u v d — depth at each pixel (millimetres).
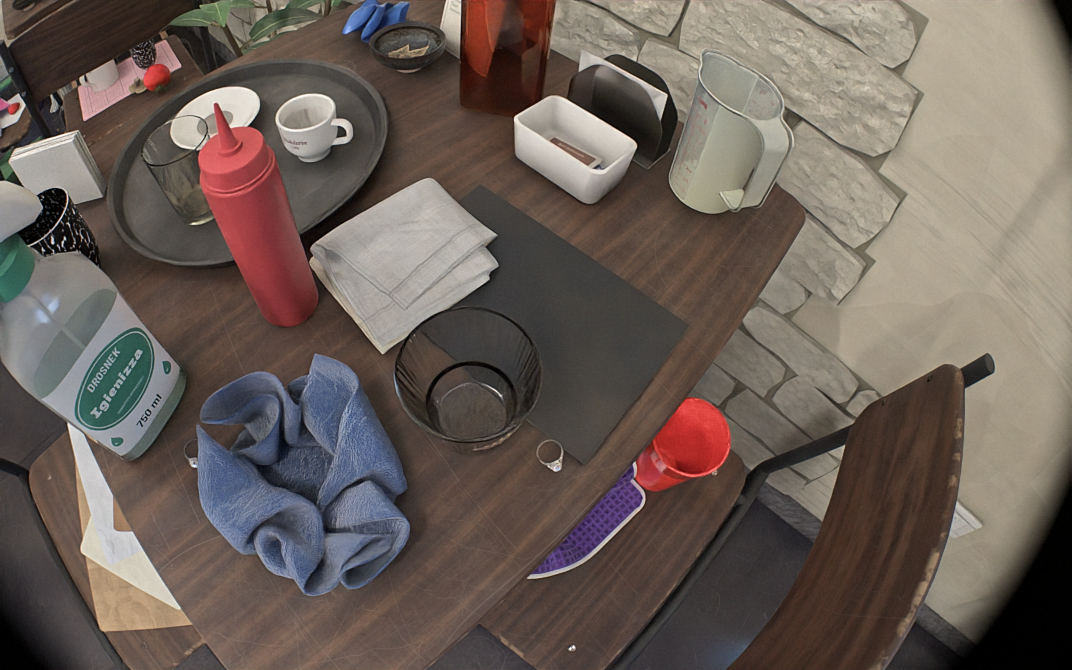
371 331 410
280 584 302
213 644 265
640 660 841
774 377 830
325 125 498
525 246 484
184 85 1114
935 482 305
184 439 357
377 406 391
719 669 816
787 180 613
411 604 304
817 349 721
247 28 1602
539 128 564
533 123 549
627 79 514
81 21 742
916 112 440
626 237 503
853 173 536
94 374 272
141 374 318
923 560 256
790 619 344
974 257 457
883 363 642
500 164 551
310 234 484
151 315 419
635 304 454
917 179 479
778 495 988
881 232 553
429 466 366
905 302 569
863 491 397
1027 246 388
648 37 655
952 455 304
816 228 618
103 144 555
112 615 458
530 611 543
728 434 551
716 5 549
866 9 416
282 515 317
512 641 519
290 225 359
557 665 500
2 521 817
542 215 513
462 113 599
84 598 462
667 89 525
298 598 298
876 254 574
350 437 344
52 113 1783
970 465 569
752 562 963
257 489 315
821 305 686
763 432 920
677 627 883
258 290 381
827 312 684
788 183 614
